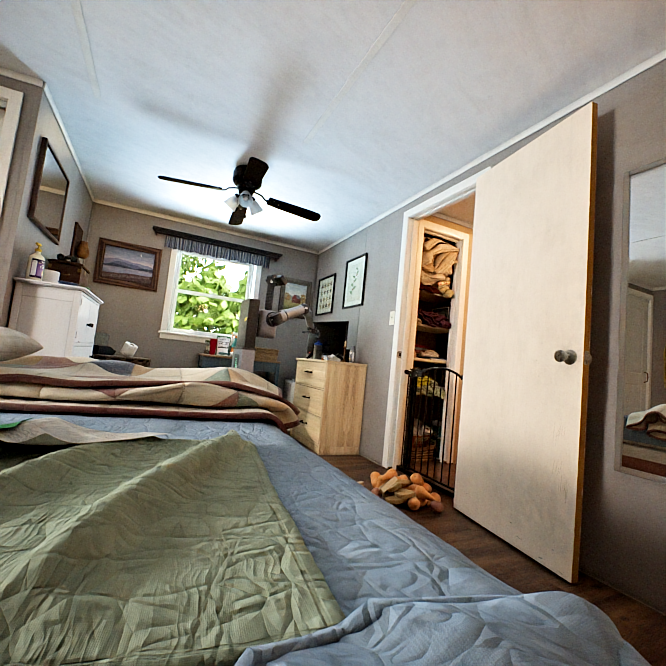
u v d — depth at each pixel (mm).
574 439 1484
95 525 272
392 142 2325
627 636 1149
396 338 2958
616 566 1431
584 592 1385
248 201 2802
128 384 849
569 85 1732
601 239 1643
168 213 3947
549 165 1770
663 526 1317
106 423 718
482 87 1804
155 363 3917
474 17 1450
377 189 2962
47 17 1632
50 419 533
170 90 2044
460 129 2134
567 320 1581
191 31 1645
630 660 189
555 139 1753
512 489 1751
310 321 3212
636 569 1371
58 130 2416
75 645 180
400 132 2218
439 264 3294
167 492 359
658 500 1341
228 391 935
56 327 2139
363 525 377
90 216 3687
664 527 1314
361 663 169
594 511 1529
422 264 3247
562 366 1578
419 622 189
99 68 1922
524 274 1843
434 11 1443
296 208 2980
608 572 1453
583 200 1573
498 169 2121
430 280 3316
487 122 2050
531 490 1649
